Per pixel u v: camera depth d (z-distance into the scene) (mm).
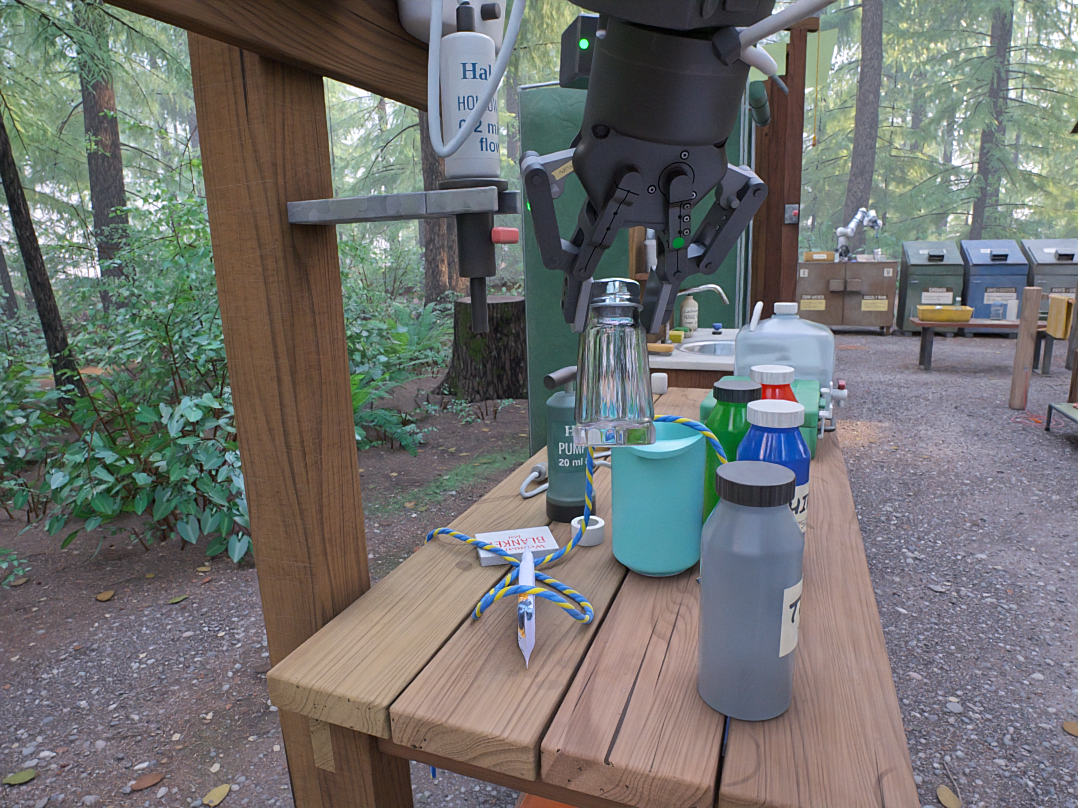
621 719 540
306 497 668
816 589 733
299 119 623
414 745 560
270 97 586
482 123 544
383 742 638
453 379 5612
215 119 604
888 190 21231
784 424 711
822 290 8461
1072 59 14317
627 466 745
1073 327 5815
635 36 278
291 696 606
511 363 5395
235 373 664
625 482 752
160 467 2706
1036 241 8032
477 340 5313
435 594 751
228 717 1720
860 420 4432
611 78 295
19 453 3923
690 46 273
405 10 700
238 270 634
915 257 8172
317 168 651
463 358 5424
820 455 1199
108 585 2444
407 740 562
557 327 3289
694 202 350
